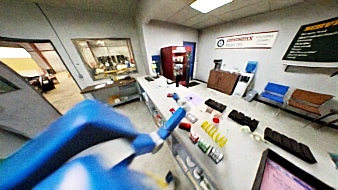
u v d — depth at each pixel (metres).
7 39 1.047
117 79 2.337
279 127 1.464
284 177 0.279
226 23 2.447
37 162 0.076
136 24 1.955
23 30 1.085
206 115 0.696
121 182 0.079
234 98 2.638
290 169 0.297
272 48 1.759
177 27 2.732
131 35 2.076
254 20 1.858
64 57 1.493
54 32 1.270
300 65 1.381
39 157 0.077
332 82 1.212
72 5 1.193
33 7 1.059
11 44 10.135
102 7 1.392
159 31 2.450
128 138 0.180
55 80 4.571
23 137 1.212
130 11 1.680
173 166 1.070
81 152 0.109
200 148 0.438
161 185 0.161
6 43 9.980
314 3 1.154
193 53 3.840
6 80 1.086
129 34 2.039
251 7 1.509
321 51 1.207
